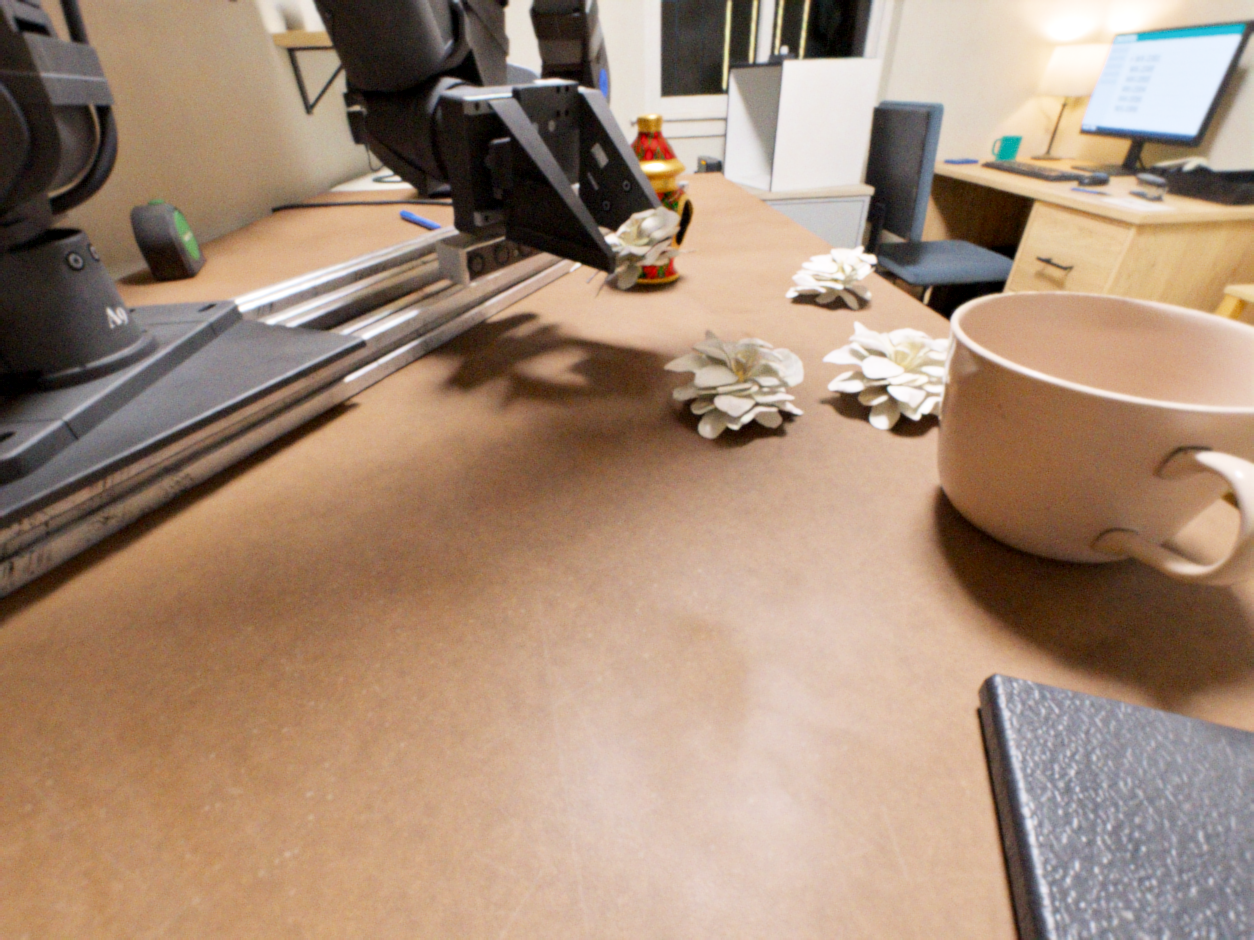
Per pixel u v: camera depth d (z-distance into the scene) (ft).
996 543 0.702
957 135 7.822
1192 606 0.610
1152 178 5.193
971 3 6.973
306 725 0.529
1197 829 0.392
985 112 7.681
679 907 0.403
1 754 0.514
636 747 0.502
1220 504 0.749
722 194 2.877
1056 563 0.670
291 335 1.053
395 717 0.533
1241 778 0.419
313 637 0.615
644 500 0.797
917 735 0.502
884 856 0.425
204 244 2.311
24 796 0.482
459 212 1.088
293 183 3.198
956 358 0.637
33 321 0.772
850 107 6.352
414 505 0.805
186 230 1.892
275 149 3.033
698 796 0.466
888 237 8.569
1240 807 0.402
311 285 1.415
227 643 0.612
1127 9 6.838
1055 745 0.445
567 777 0.482
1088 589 0.635
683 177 3.426
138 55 2.123
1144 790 0.415
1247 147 5.691
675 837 0.441
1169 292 5.211
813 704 0.530
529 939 0.391
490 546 0.728
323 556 0.723
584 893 0.412
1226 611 0.603
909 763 0.482
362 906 0.410
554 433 0.958
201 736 0.523
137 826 0.459
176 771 0.497
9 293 0.746
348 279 1.512
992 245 8.603
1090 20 7.155
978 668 0.556
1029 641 0.580
